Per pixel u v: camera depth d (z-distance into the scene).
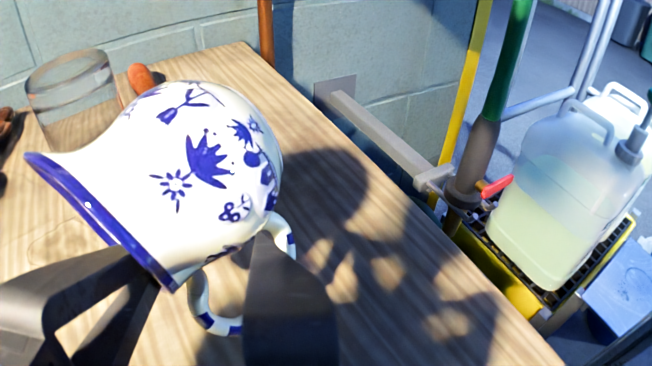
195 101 0.123
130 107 0.128
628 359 0.436
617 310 0.591
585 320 1.053
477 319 0.202
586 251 0.700
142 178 0.112
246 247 0.241
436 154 0.988
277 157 0.148
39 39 0.359
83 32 0.388
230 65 0.446
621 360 0.449
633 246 0.713
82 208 0.148
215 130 0.123
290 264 0.103
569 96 1.128
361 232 0.252
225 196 0.124
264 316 0.071
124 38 0.426
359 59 0.650
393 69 0.707
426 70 0.756
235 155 0.125
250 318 0.071
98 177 0.106
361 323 0.202
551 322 0.715
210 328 0.141
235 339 0.193
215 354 0.185
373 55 0.660
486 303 0.210
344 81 0.660
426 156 0.964
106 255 0.104
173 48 0.471
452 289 0.218
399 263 0.233
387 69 0.699
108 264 0.096
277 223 0.166
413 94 0.785
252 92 0.393
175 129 0.117
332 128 0.343
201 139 0.120
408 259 0.236
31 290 0.071
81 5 0.366
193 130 0.119
